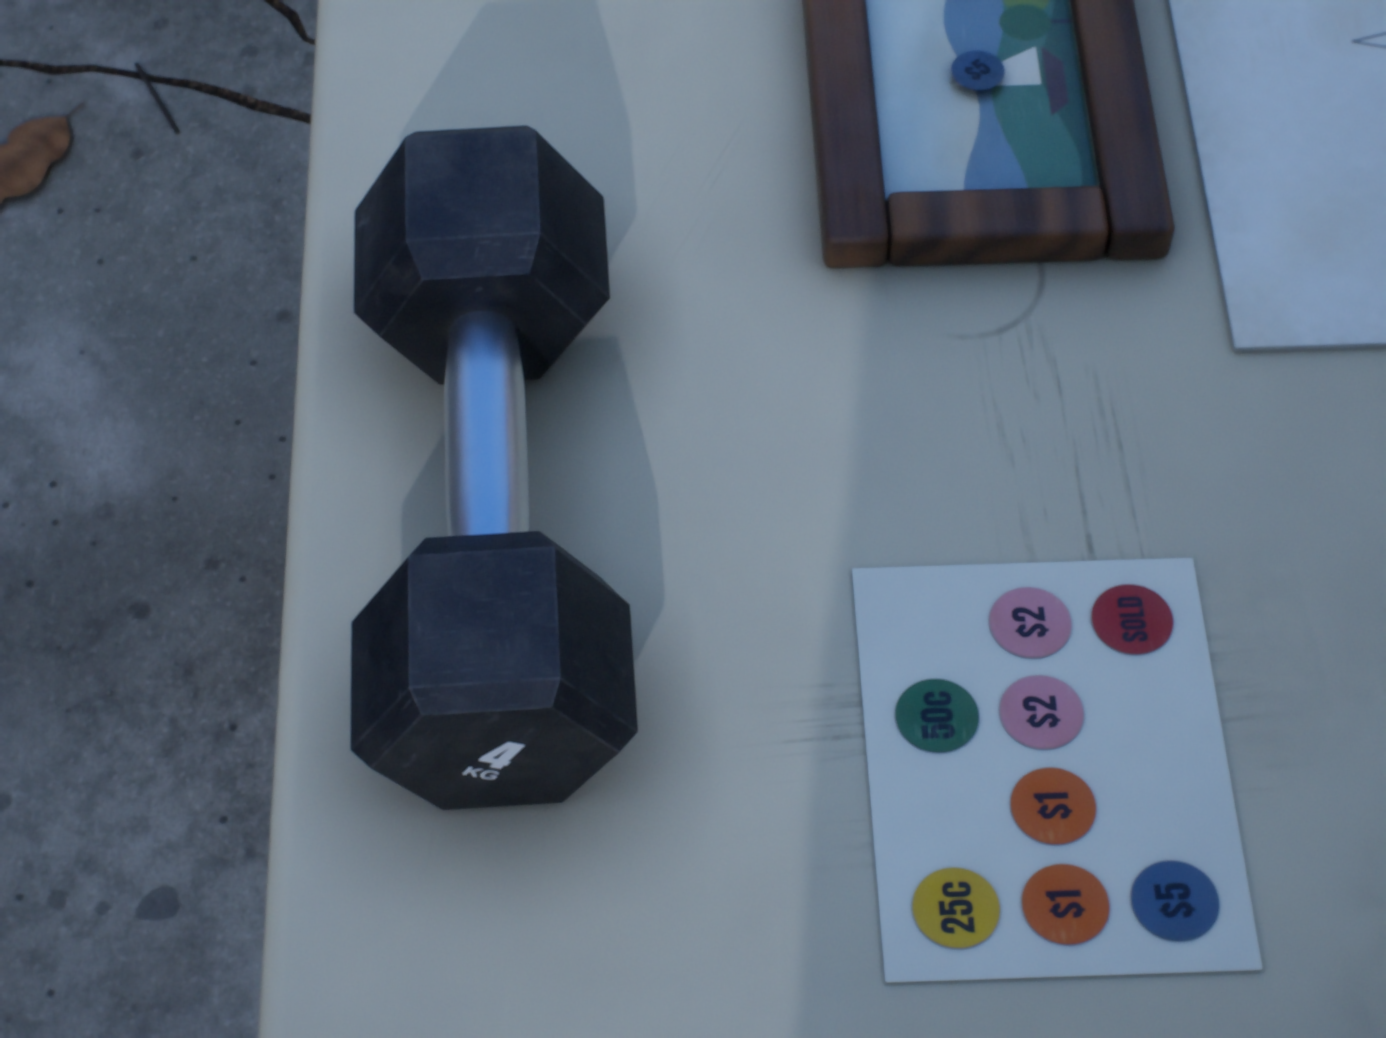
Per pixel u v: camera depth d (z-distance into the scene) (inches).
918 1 44.49
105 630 71.33
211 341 76.99
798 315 41.22
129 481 74.14
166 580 72.24
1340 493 39.22
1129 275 41.64
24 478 74.23
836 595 38.24
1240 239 41.85
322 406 40.26
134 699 70.08
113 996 65.22
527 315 38.62
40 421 75.37
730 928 35.23
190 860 67.35
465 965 34.95
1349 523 38.91
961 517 39.01
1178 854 35.75
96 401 75.76
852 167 41.85
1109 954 34.92
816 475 39.46
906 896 35.42
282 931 35.29
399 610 34.37
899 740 36.79
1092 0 43.94
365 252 39.23
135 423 75.30
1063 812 36.09
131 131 81.75
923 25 44.17
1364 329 40.79
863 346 40.86
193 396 75.84
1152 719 36.96
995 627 37.80
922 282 41.58
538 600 34.13
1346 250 41.70
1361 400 40.20
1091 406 40.17
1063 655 37.57
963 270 41.72
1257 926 35.20
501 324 38.40
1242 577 38.38
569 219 38.84
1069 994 34.66
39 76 83.11
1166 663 37.48
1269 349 40.70
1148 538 38.78
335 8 45.15
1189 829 35.97
